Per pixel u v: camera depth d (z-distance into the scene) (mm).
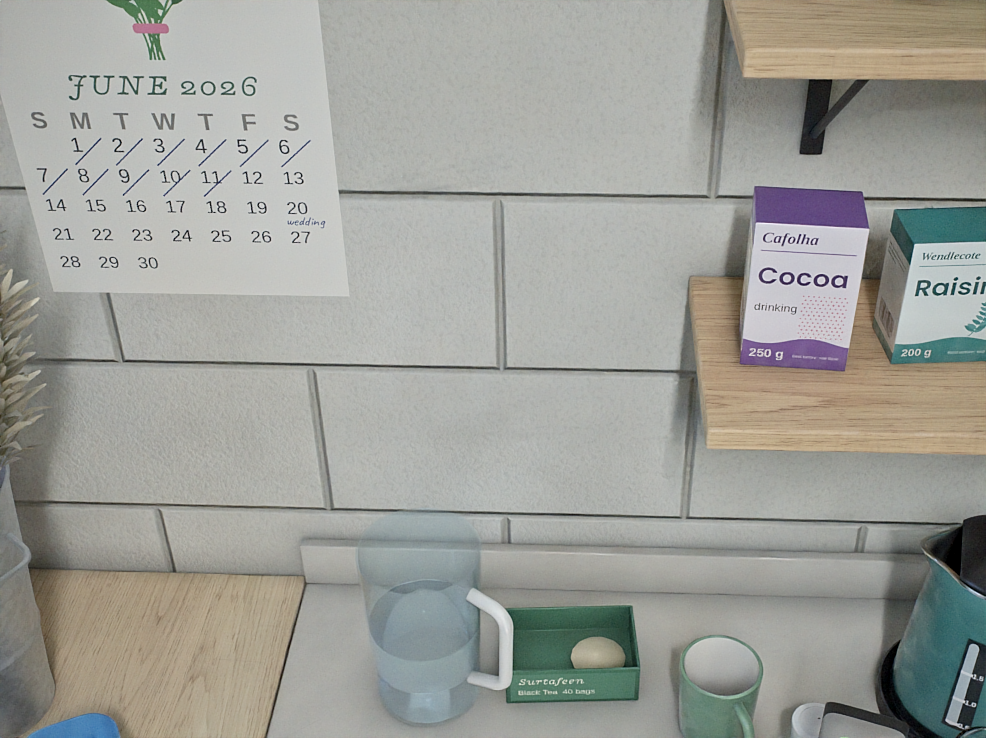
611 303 1226
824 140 1115
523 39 1074
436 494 1384
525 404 1305
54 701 1318
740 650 1256
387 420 1326
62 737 1247
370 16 1069
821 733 1089
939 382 1054
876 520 1375
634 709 1300
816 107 1090
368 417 1325
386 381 1296
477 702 1310
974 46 817
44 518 1436
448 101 1111
